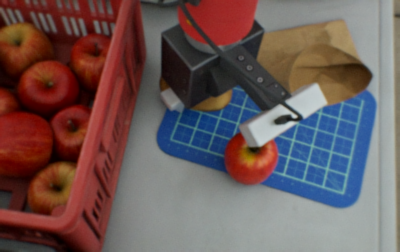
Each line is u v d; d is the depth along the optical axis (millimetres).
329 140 672
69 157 591
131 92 673
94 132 487
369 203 637
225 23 485
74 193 460
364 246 613
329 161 658
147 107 691
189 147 664
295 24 756
